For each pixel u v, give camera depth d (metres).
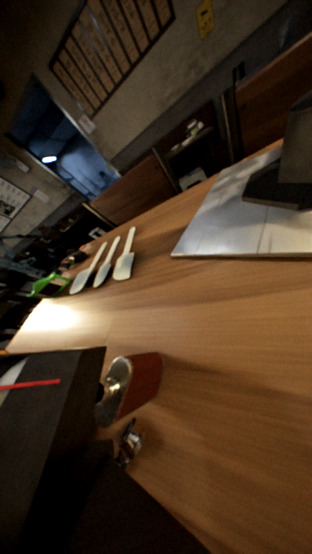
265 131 0.317
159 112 1.580
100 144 1.835
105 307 0.211
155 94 1.464
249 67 1.320
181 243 0.203
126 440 0.081
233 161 0.365
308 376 0.073
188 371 0.102
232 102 0.276
